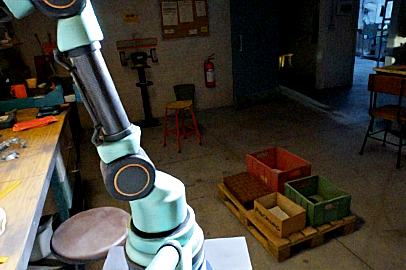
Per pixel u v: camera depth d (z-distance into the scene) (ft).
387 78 8.266
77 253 3.404
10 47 10.820
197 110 16.296
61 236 3.713
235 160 10.050
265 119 13.970
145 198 1.462
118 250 2.355
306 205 6.000
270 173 6.966
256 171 7.564
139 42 14.231
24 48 12.783
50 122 5.339
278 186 6.833
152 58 14.071
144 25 14.067
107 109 1.315
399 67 10.379
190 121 14.616
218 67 15.912
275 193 6.529
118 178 1.364
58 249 3.492
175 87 15.187
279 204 6.556
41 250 5.478
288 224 5.700
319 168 9.075
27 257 2.246
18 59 12.292
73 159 6.433
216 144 11.529
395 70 9.918
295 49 21.949
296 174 7.622
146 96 14.115
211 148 11.193
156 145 11.934
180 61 15.149
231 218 7.091
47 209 4.908
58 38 1.166
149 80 14.942
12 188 3.106
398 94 8.095
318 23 18.926
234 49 14.657
